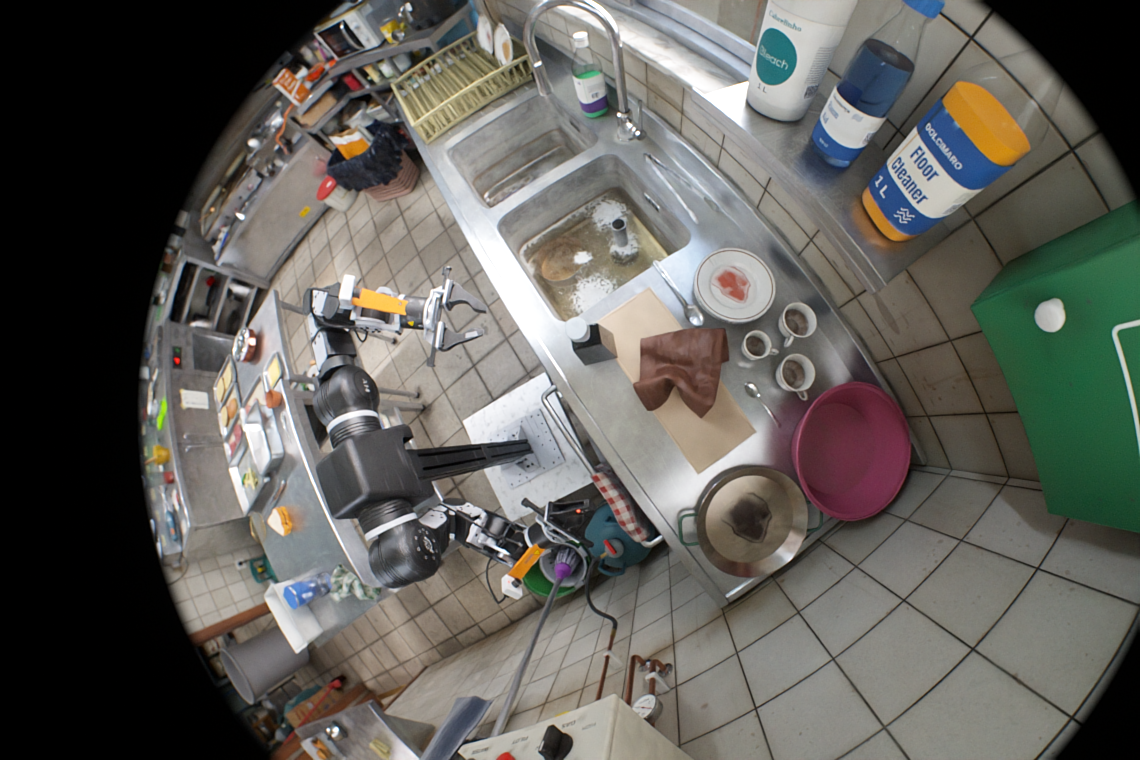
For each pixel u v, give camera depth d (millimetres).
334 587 624
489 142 800
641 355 690
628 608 996
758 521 680
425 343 1606
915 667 272
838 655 378
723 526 680
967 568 335
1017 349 203
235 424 718
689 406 667
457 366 1601
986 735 138
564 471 1112
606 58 575
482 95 735
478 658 1259
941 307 380
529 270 868
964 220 264
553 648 988
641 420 692
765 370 697
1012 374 221
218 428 1081
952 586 332
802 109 272
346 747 518
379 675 1512
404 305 391
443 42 947
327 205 1616
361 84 934
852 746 232
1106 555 157
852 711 277
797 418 693
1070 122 87
